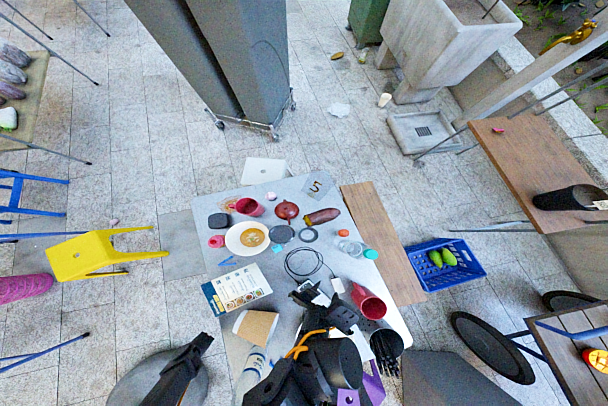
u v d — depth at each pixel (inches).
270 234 18.07
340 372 7.96
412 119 54.34
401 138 50.71
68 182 45.37
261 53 27.96
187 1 21.42
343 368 8.11
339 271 22.59
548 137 33.39
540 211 28.72
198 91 37.79
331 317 10.96
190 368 14.85
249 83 32.01
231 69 29.80
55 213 41.52
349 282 22.24
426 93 54.40
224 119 46.66
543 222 28.17
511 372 28.63
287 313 20.95
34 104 39.91
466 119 48.77
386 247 32.15
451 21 34.79
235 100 41.65
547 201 27.19
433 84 47.59
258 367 16.68
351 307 11.59
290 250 23.13
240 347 19.77
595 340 24.78
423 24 40.43
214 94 37.46
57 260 29.48
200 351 17.66
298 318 20.84
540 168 31.23
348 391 25.75
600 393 22.96
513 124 34.02
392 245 32.30
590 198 25.29
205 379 33.62
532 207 28.89
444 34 36.57
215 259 22.45
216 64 32.12
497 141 32.65
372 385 26.08
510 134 33.26
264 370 19.23
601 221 26.90
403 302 29.52
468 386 28.49
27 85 41.42
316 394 8.25
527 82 35.79
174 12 23.14
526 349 29.34
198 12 22.24
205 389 33.02
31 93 40.78
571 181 30.66
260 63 28.88
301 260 22.81
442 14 35.91
